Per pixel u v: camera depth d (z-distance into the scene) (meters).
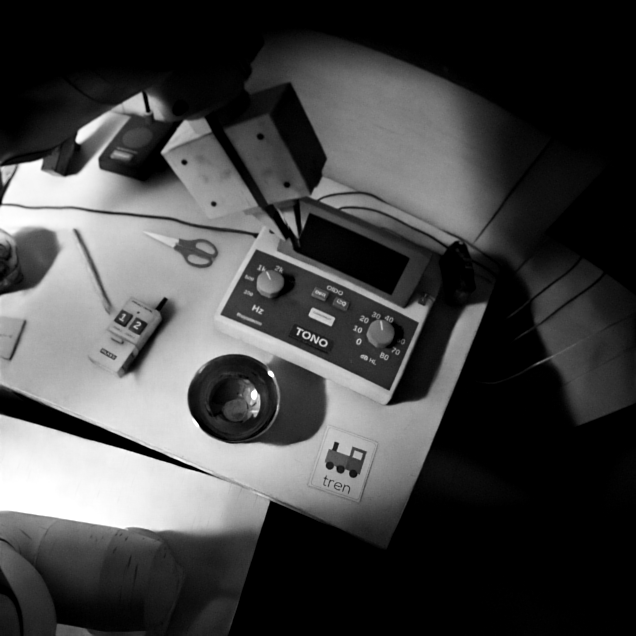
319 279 0.682
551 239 0.664
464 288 0.695
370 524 0.760
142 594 0.428
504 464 1.543
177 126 0.706
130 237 0.701
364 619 1.523
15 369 0.696
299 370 0.738
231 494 0.805
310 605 1.505
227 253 0.717
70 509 0.782
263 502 0.811
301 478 0.746
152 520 0.795
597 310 0.767
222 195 0.387
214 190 0.382
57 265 0.692
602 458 1.579
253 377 0.698
